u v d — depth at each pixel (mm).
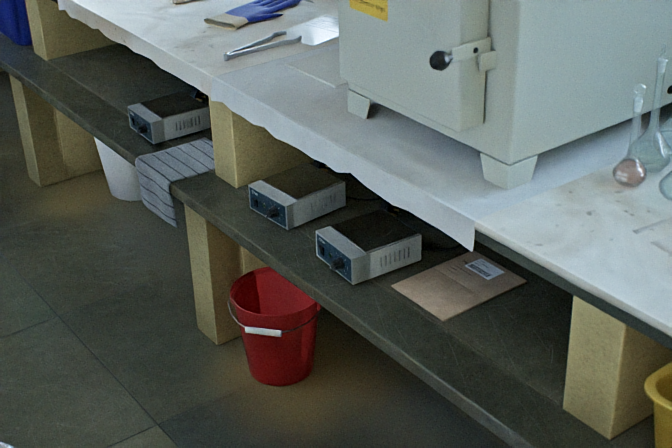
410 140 2177
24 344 2879
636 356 1750
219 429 2543
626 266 1719
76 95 3260
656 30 2048
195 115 2949
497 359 2009
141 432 2542
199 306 2860
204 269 2754
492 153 1969
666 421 1564
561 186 1975
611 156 2083
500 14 1837
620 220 1854
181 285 3120
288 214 2443
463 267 2297
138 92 3268
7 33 3731
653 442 1793
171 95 3038
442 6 1849
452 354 2027
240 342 2856
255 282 2728
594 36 1943
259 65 2590
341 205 2549
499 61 1876
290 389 2669
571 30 1899
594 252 1761
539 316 2132
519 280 2244
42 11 3474
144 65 3477
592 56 1962
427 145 2153
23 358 2822
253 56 2645
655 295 1642
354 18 2075
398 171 2052
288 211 2439
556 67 1913
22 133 3689
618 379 1744
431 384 1988
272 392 2662
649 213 1873
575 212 1884
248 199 2618
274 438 2508
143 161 2820
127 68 3457
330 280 2274
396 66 2011
